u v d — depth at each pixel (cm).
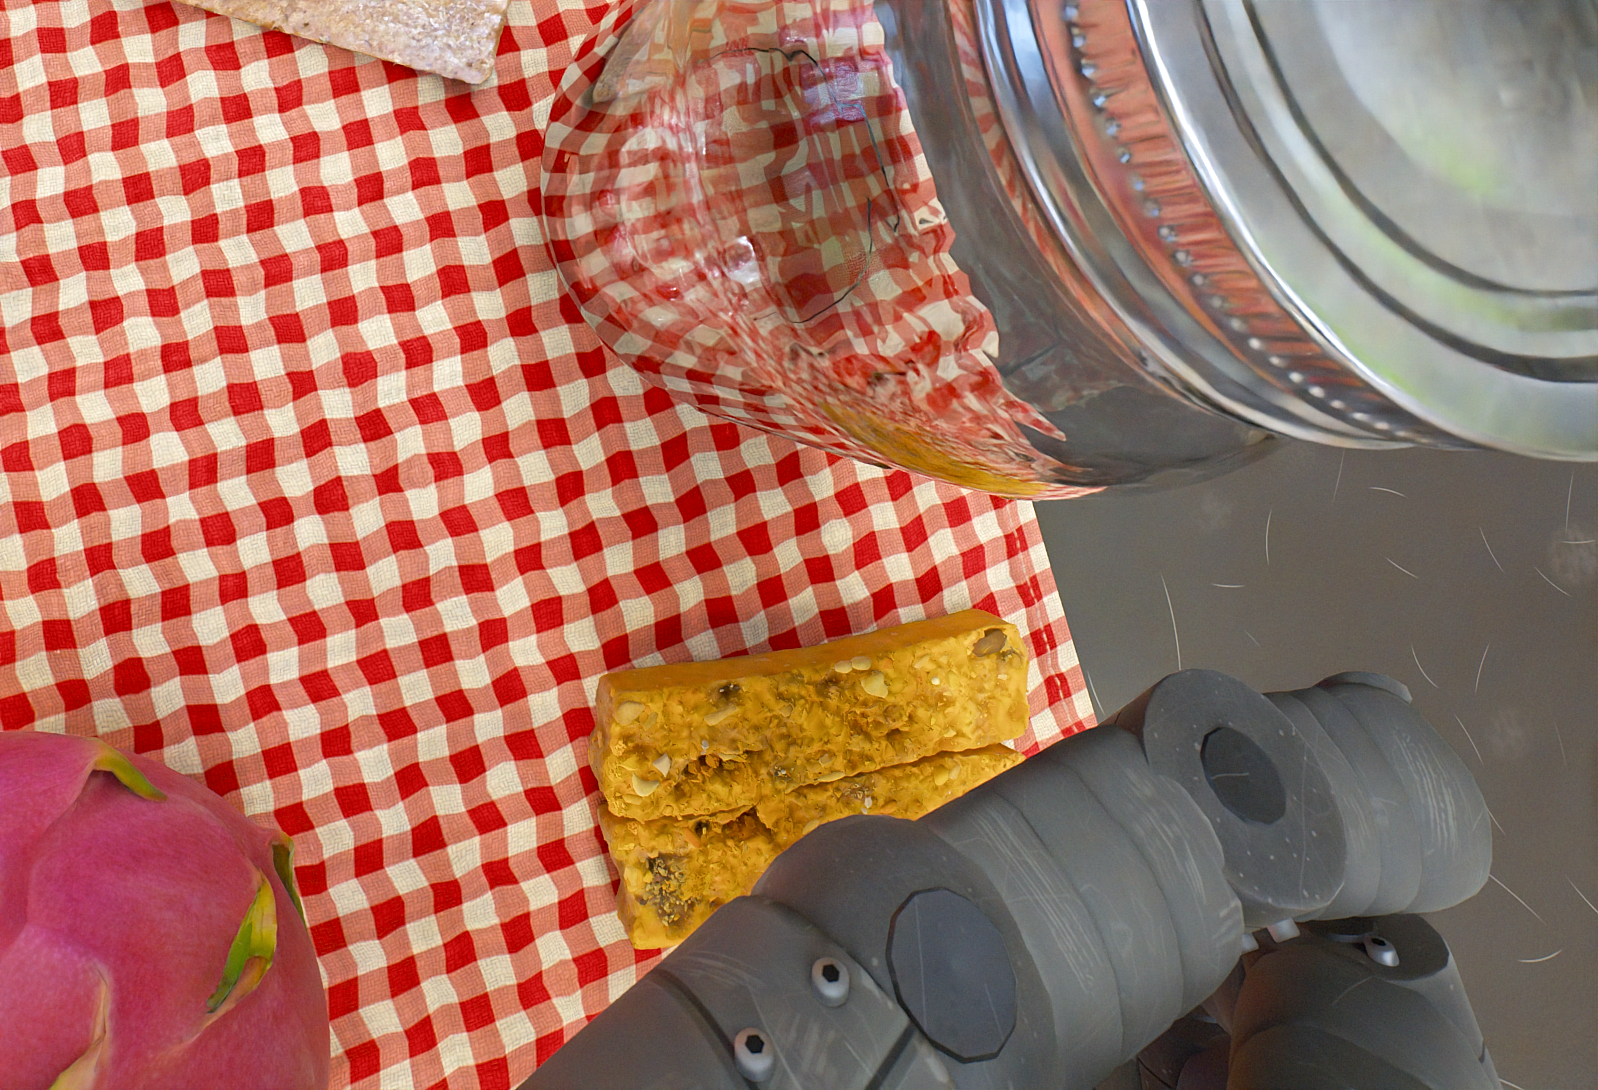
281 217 22.5
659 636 21.5
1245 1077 9.0
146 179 22.2
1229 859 9.2
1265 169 6.3
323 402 21.6
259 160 22.7
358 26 22.7
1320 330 6.1
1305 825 9.5
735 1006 7.6
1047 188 7.7
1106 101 6.9
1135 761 9.8
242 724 19.7
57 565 19.9
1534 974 22.7
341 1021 18.6
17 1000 11.7
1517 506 25.8
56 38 22.6
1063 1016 8.1
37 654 19.4
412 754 20.1
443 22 23.0
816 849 9.1
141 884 13.3
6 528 19.9
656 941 18.5
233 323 21.7
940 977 7.9
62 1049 11.7
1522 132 6.9
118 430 20.8
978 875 8.7
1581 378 6.4
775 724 19.9
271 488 21.0
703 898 18.9
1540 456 6.2
